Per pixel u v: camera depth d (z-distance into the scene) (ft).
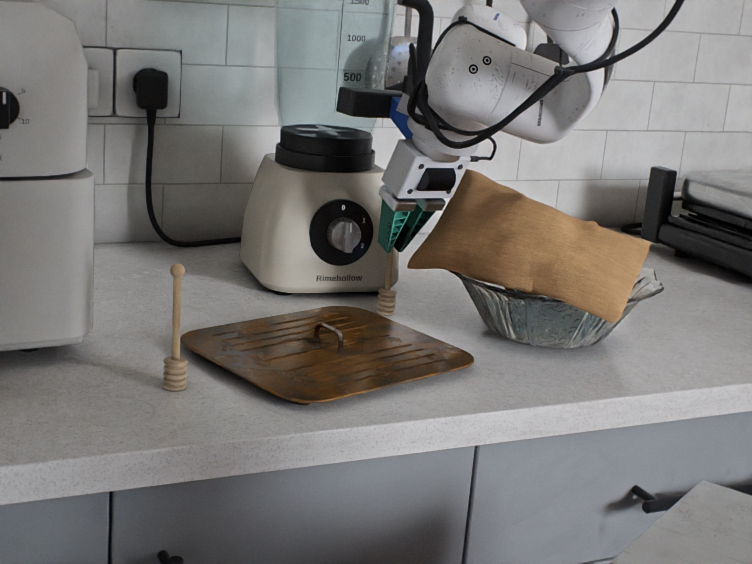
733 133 5.966
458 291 4.418
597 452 3.532
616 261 3.567
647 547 2.548
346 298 4.207
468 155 3.711
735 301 4.603
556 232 3.624
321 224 4.100
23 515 2.782
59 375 3.245
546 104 3.308
